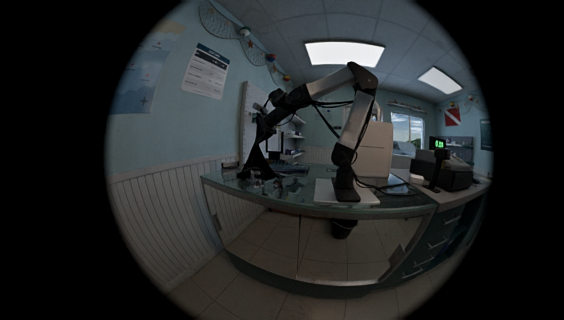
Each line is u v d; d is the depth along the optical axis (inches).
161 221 11.34
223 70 28.31
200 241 22.16
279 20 26.50
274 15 22.98
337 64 60.69
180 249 13.60
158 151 13.47
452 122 36.79
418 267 7.48
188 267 12.61
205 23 10.44
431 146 15.27
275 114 16.20
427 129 70.43
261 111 17.53
